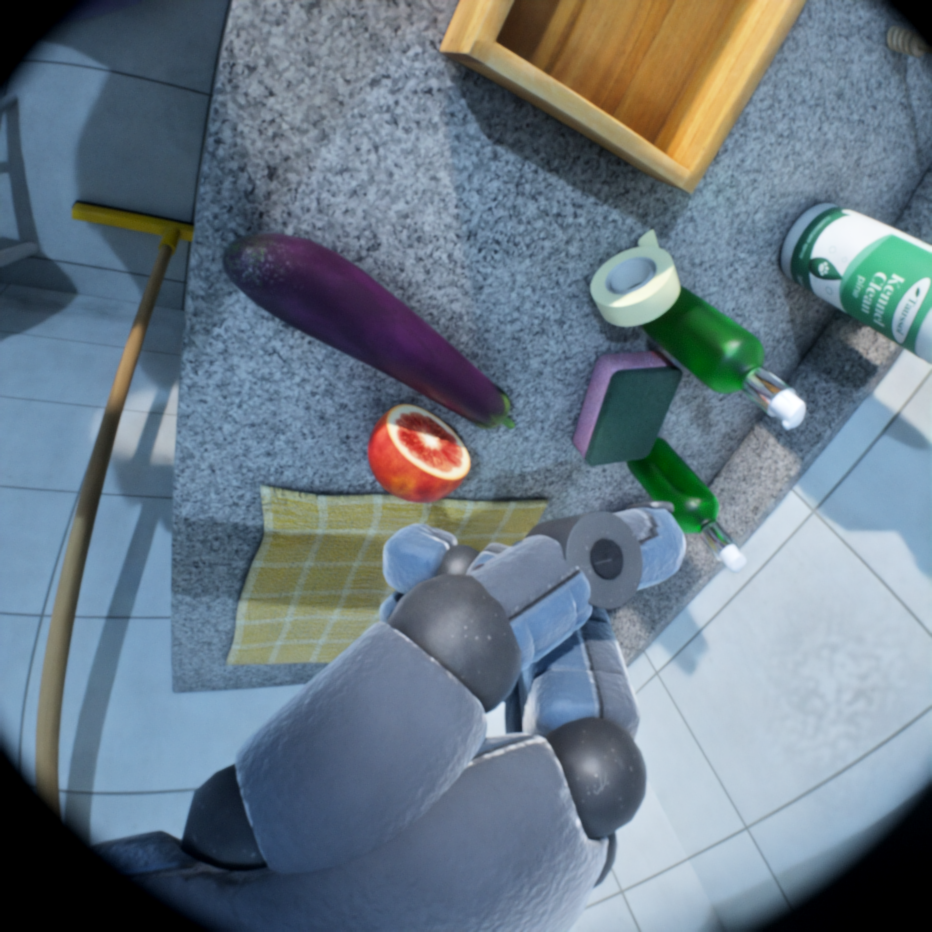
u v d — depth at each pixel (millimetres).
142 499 684
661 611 614
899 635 399
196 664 477
